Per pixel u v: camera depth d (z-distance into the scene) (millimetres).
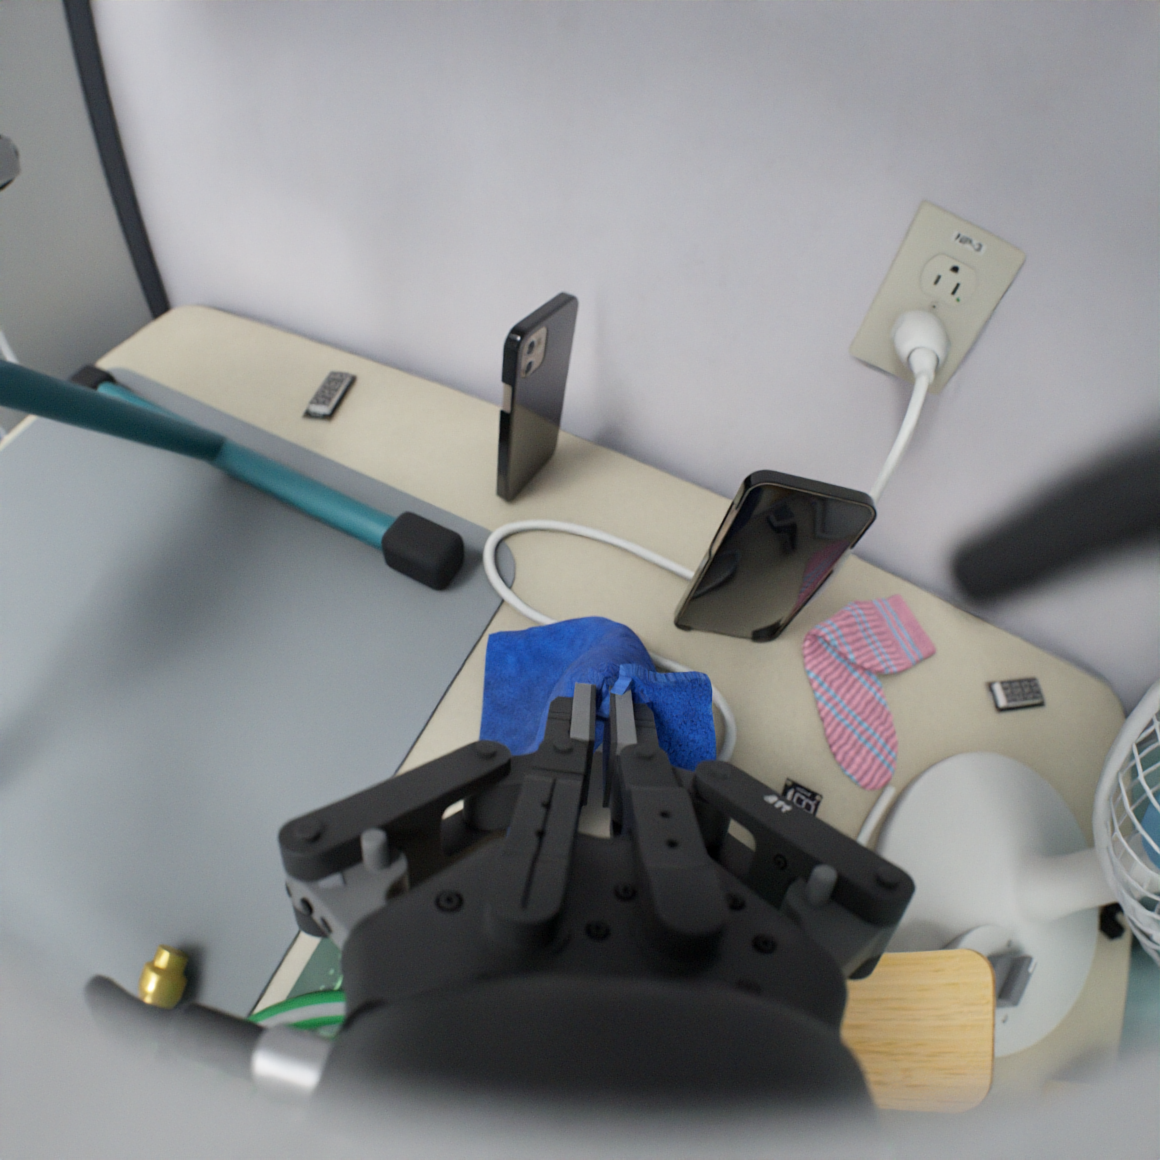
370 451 446
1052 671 402
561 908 81
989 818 294
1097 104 167
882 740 345
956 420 343
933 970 190
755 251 326
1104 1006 236
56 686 294
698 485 469
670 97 273
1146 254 203
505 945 77
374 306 493
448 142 345
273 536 385
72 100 351
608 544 420
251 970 229
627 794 119
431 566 351
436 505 422
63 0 275
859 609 400
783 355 372
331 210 426
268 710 313
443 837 127
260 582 362
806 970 75
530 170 343
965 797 308
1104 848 165
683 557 422
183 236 513
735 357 390
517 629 371
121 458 410
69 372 518
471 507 425
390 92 326
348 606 361
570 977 51
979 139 215
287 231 460
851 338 340
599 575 403
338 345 553
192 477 407
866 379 356
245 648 334
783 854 108
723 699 351
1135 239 202
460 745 322
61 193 401
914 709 368
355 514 369
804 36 217
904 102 221
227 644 333
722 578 332
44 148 355
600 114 296
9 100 293
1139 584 343
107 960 212
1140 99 151
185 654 324
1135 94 151
